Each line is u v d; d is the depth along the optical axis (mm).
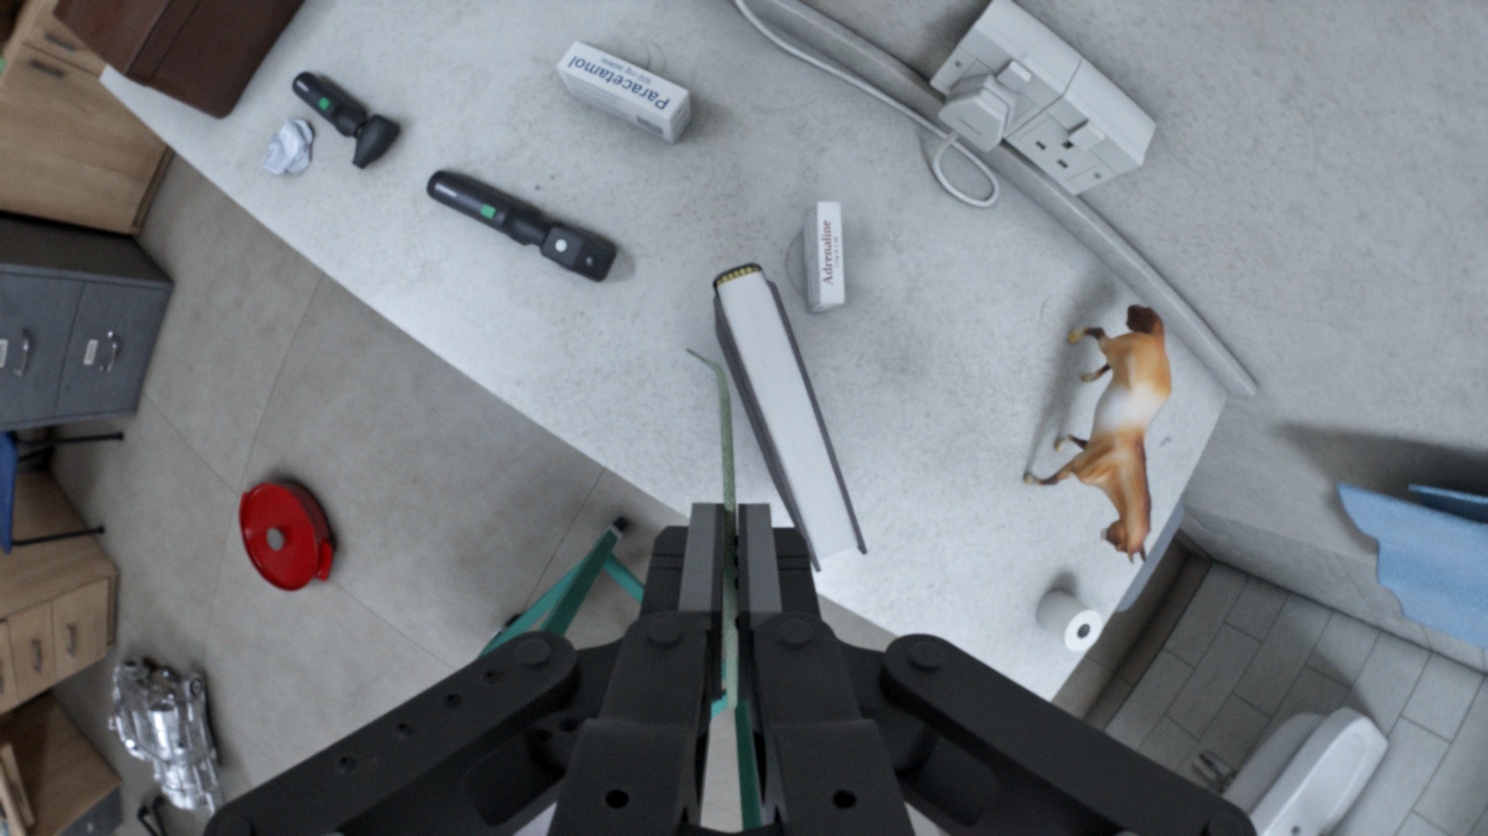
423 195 439
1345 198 223
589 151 450
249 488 1150
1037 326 495
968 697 67
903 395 490
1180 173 331
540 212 451
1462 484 279
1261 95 218
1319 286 303
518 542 1226
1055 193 447
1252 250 337
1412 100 133
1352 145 189
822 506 267
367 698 1225
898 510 499
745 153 461
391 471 1186
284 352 1133
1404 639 633
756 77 455
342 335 1147
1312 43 162
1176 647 1258
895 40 404
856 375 485
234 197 415
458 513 1209
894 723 71
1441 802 360
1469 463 257
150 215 1035
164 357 1086
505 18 429
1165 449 520
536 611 1039
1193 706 1091
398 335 1162
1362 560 577
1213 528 1055
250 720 1197
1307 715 606
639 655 73
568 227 431
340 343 1148
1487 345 179
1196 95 258
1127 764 53
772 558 98
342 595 1198
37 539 785
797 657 74
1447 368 229
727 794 1327
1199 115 270
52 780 788
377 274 442
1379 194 196
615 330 466
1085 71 296
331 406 1159
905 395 490
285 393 1142
